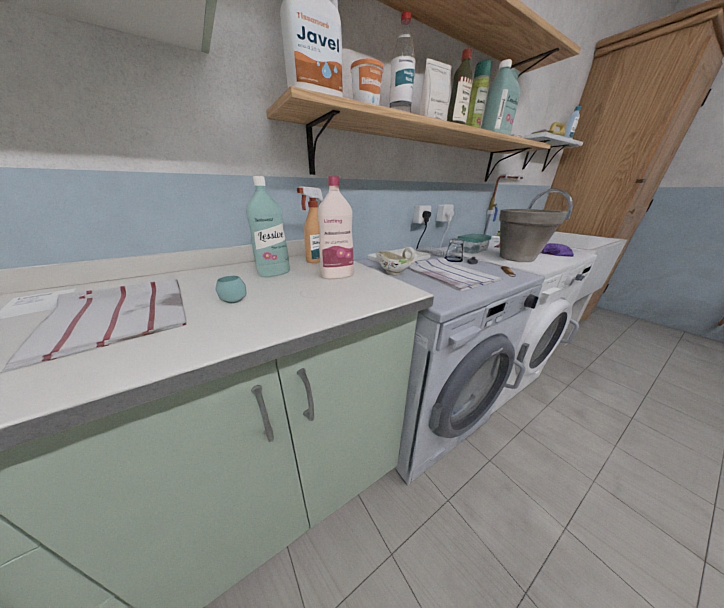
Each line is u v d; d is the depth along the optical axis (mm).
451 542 860
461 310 662
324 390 577
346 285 664
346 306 543
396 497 986
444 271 932
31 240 594
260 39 674
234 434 484
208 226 779
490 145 1158
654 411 1380
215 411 441
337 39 632
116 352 385
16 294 595
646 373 1670
